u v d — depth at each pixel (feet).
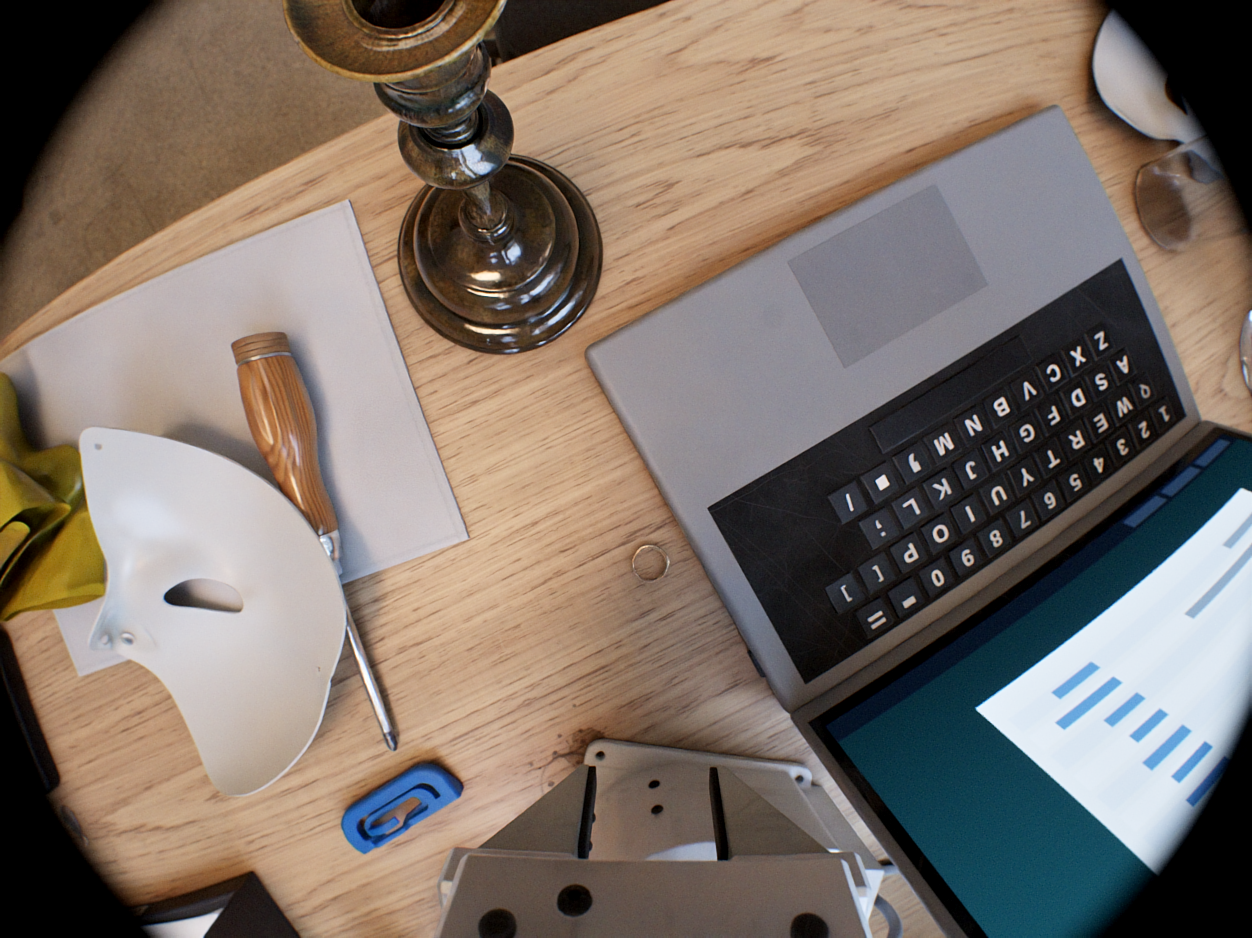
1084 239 1.014
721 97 0.997
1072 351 1.012
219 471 0.862
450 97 0.456
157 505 0.855
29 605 0.761
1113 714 0.712
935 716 0.853
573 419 0.994
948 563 1.007
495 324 0.918
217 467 0.857
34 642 0.918
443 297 0.887
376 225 0.954
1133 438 1.034
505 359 0.981
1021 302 1.005
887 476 0.987
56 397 0.901
